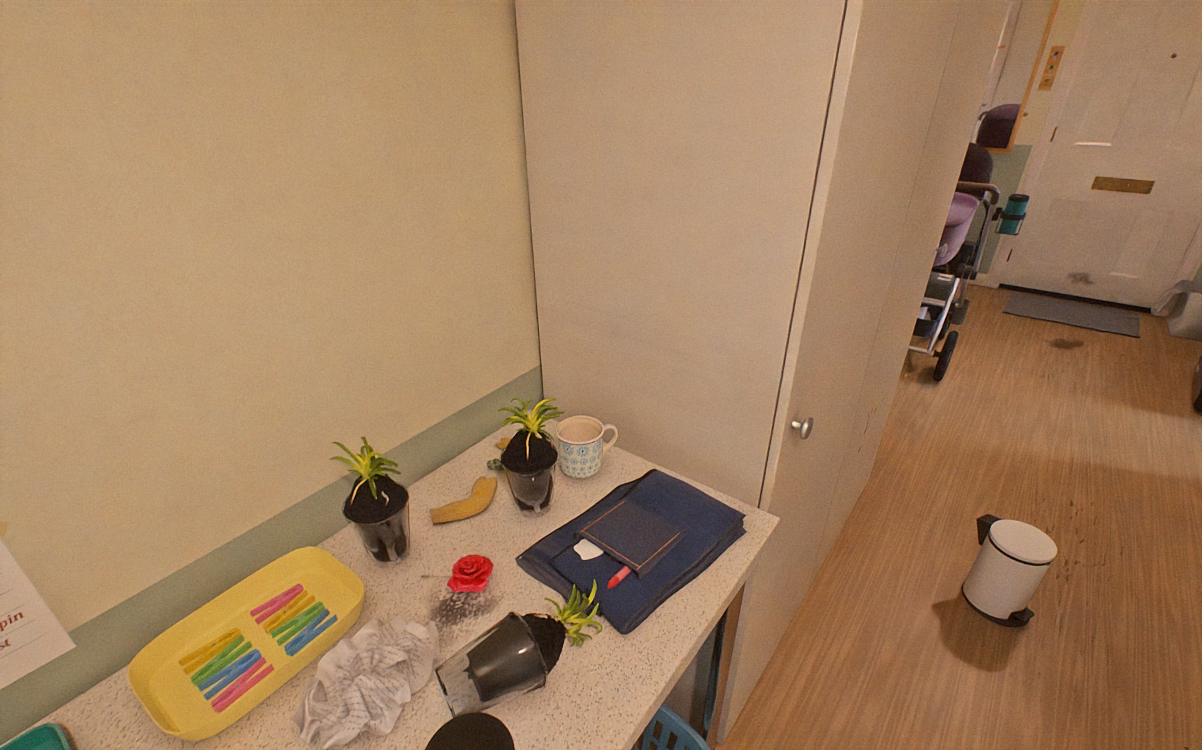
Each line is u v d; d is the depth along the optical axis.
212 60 0.621
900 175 1.027
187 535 0.754
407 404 0.985
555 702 0.670
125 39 0.560
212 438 0.742
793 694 1.585
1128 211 3.583
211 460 0.749
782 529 1.153
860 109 0.722
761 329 0.858
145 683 0.689
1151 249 3.592
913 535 2.091
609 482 1.017
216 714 0.664
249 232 0.703
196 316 0.684
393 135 0.814
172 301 0.660
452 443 1.102
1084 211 3.718
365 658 0.684
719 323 0.900
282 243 0.738
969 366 3.183
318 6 0.687
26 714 0.665
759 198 0.776
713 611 0.774
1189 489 2.254
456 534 0.915
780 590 1.370
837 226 0.800
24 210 0.540
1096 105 3.481
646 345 1.014
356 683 0.640
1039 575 1.659
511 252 1.072
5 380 0.566
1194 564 1.927
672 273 0.916
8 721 0.652
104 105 0.563
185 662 0.720
